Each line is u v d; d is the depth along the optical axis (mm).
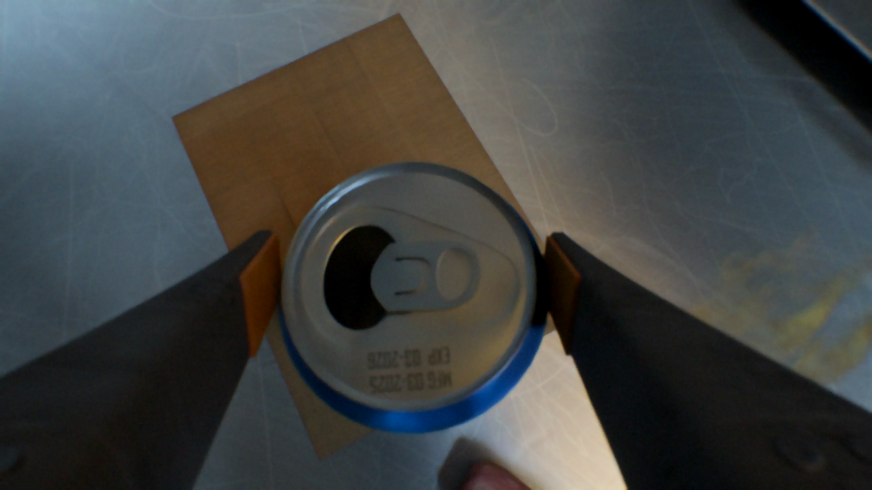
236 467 224
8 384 68
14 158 269
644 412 79
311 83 273
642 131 265
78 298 247
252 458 225
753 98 269
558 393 229
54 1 298
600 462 221
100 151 269
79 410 63
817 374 228
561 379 231
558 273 122
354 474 222
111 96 279
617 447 89
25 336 242
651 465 76
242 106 270
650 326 87
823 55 275
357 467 222
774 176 256
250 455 225
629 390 84
